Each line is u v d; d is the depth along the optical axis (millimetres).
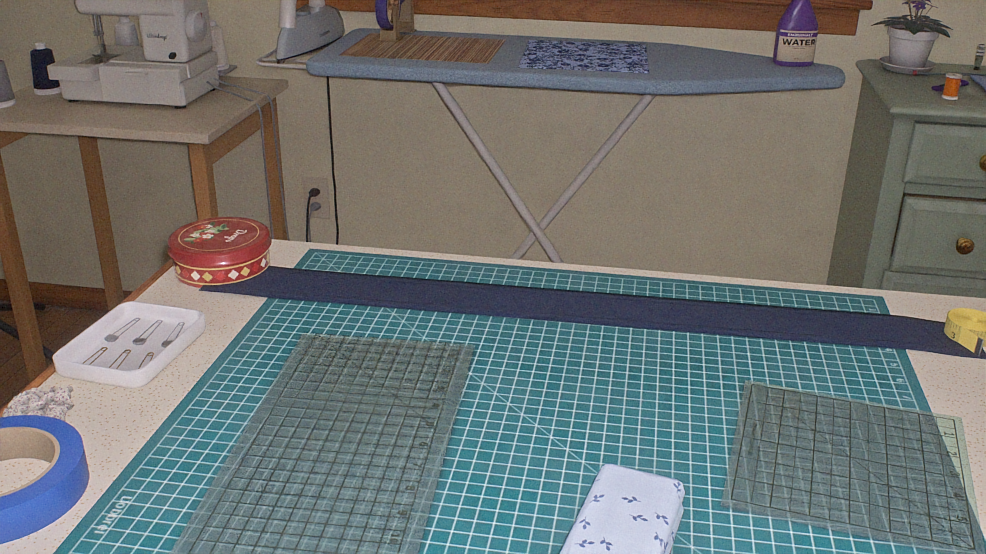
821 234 2335
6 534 599
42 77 2193
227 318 873
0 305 2597
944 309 910
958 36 2092
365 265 972
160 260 2682
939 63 2103
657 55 2035
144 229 2648
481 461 682
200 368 795
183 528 613
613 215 2404
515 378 783
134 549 594
